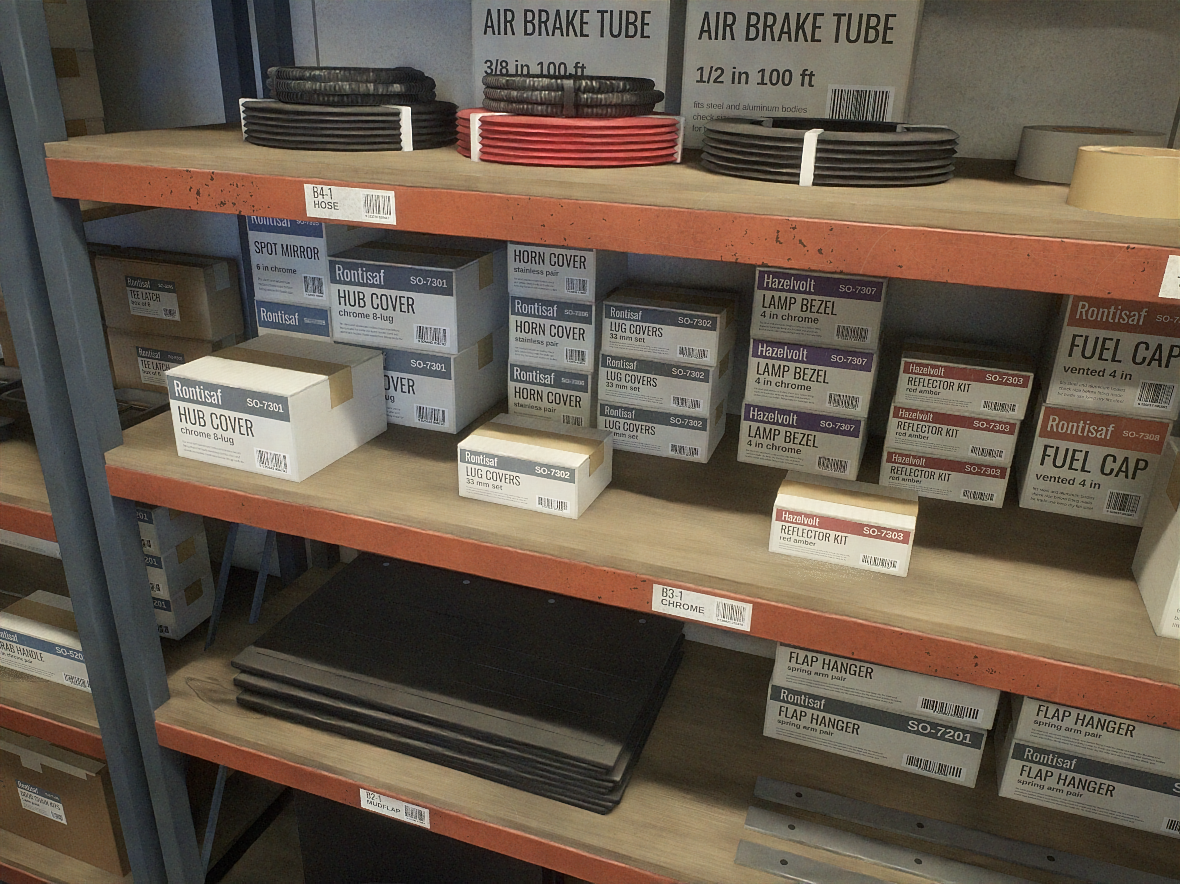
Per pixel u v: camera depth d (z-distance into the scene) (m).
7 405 1.669
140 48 1.604
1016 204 0.838
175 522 1.667
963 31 1.180
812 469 1.256
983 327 1.297
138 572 1.359
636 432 1.299
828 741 1.379
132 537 1.338
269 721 1.419
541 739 1.267
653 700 1.383
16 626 1.595
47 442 1.292
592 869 1.225
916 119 1.233
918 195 0.876
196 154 1.043
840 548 1.028
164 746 1.450
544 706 1.330
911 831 1.241
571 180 0.915
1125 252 0.762
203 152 1.060
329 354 1.298
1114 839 1.244
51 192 1.131
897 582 1.006
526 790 1.295
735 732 1.421
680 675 1.548
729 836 1.233
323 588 1.602
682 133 1.073
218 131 1.302
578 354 1.315
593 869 1.225
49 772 1.678
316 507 1.170
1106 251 0.766
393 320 1.323
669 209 0.878
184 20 1.555
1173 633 0.916
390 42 1.445
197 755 1.429
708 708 1.472
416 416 1.369
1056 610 0.962
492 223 0.945
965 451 1.163
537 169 0.990
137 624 1.373
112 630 1.435
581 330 1.300
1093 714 1.223
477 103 1.317
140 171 1.073
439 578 1.641
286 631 1.483
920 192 0.896
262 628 1.642
